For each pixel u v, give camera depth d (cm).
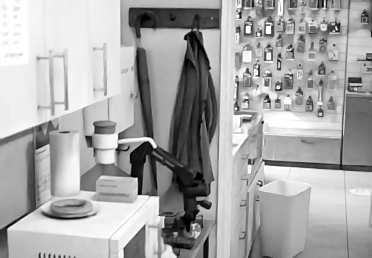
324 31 764.5
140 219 217.9
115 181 230.9
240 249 438.3
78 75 200.3
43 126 251.4
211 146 330.2
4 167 223.8
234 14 327.7
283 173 740.1
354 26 756.4
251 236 481.5
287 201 470.8
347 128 742.1
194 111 313.5
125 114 308.1
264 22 763.3
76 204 224.1
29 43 167.2
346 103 737.7
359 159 745.0
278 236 479.7
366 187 685.5
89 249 198.8
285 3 768.7
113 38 230.1
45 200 256.6
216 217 336.0
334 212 599.3
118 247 196.7
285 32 774.3
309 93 780.2
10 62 157.8
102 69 220.8
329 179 716.1
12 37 158.2
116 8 231.6
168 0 322.5
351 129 741.3
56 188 237.5
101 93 221.0
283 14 771.3
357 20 754.5
